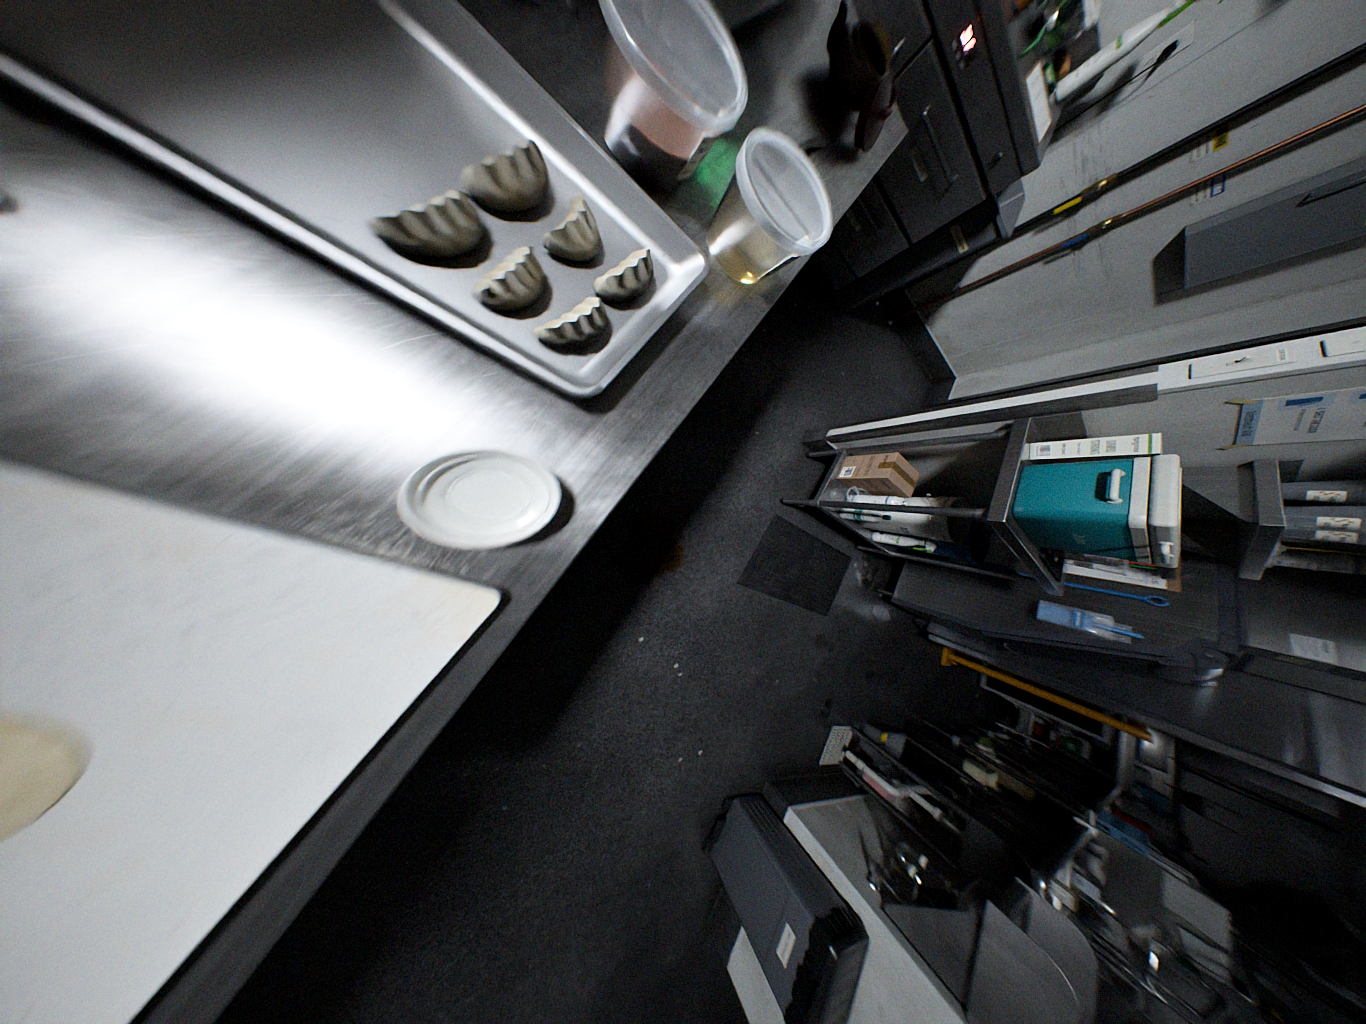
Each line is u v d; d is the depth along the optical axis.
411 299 0.169
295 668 0.157
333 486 0.172
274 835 0.153
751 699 1.548
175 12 0.143
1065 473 0.818
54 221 0.128
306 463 0.166
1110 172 1.285
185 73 0.144
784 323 1.645
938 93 0.927
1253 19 0.926
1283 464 0.804
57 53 0.128
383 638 0.174
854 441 1.509
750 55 0.330
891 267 1.551
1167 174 1.238
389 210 0.181
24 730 0.119
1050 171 1.342
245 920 0.157
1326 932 2.251
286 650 0.155
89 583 0.127
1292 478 0.830
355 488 0.176
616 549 1.169
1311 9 0.888
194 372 0.147
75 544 0.125
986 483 1.416
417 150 0.188
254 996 0.719
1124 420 0.862
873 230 1.283
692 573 1.352
